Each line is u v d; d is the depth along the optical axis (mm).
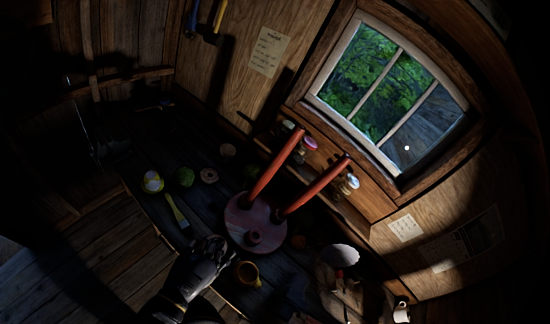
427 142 1380
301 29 423
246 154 913
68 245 911
